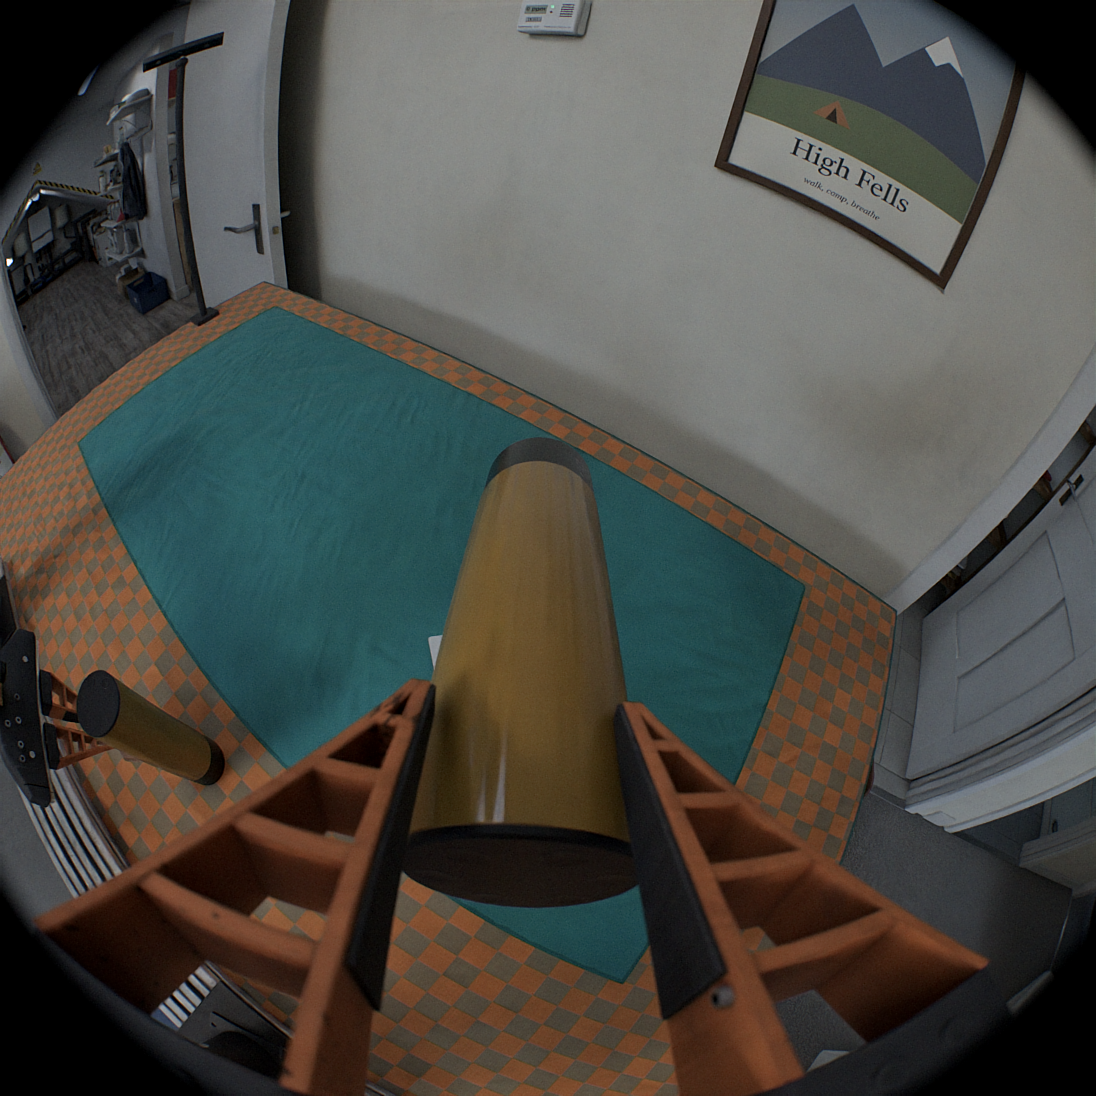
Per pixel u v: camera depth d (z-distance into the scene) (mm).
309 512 520
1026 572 1097
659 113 476
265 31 362
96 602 378
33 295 2812
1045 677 804
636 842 65
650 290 707
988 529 572
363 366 703
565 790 72
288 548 486
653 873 56
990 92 154
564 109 531
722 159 479
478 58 495
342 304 1134
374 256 956
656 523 599
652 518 603
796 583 580
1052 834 872
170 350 685
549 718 85
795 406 700
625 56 417
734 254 589
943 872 1018
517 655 98
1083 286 244
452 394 687
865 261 479
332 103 657
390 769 59
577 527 152
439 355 748
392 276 974
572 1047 230
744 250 576
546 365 934
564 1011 256
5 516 381
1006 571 1231
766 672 495
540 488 167
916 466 622
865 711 480
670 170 541
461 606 122
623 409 906
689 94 431
